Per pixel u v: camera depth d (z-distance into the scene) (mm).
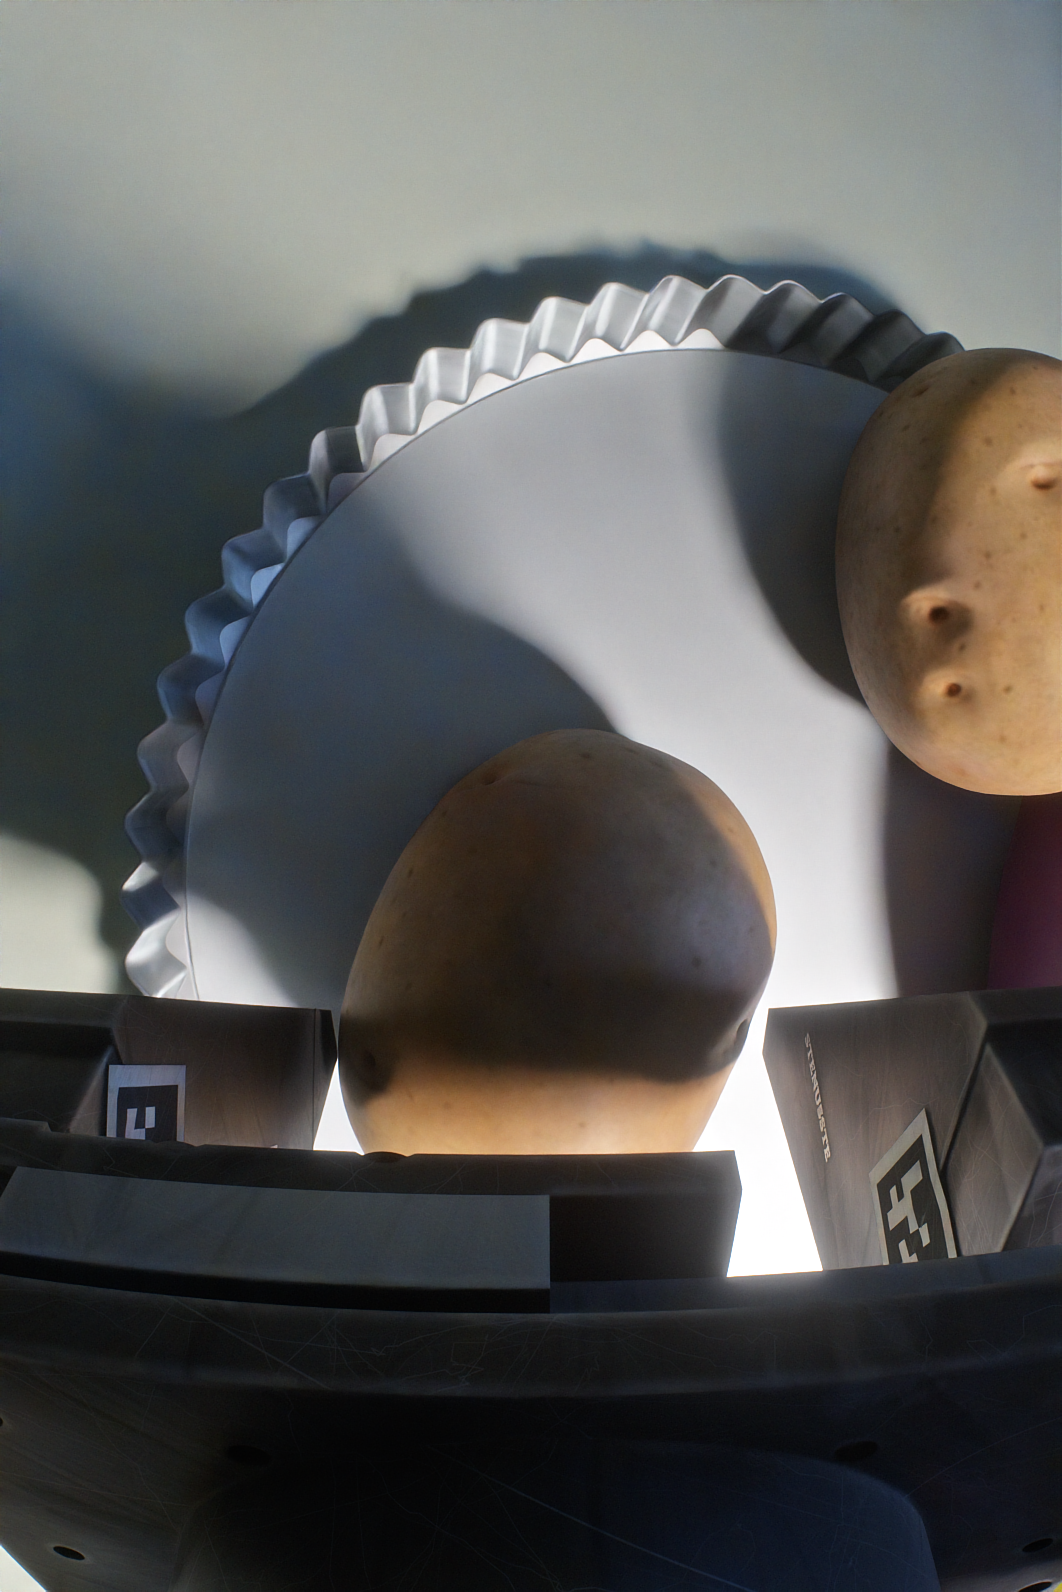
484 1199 65
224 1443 54
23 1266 58
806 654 228
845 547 201
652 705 221
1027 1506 62
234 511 200
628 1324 55
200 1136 103
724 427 222
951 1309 55
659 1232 67
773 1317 55
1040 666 166
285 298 200
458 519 209
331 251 202
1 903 193
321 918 207
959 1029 90
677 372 219
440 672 210
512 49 207
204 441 198
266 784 203
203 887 201
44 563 192
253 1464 55
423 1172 67
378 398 187
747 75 221
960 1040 89
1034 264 242
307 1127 152
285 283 200
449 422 208
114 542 195
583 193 213
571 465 214
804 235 226
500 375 208
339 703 206
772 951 171
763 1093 231
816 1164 138
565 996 148
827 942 233
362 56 200
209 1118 107
